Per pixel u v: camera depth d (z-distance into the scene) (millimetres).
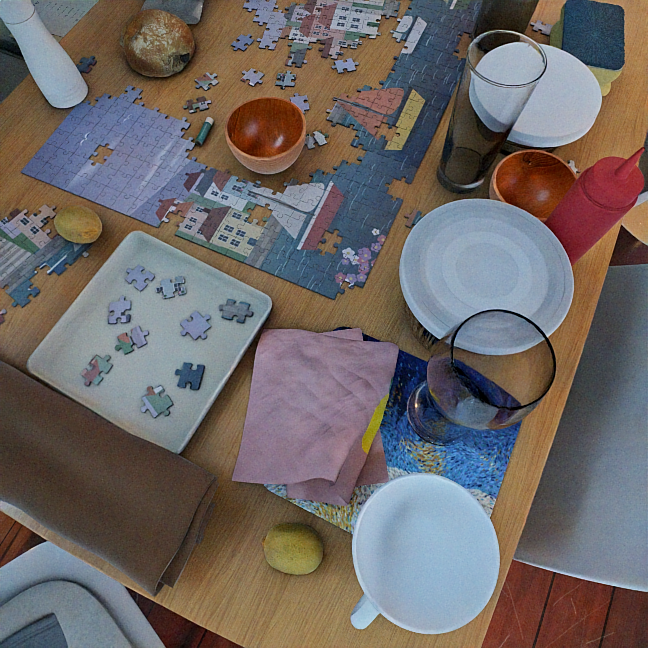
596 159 628
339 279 563
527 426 499
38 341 540
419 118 654
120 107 668
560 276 448
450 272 454
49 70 618
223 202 606
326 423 459
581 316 545
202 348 532
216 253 580
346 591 444
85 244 585
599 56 627
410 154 631
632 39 713
